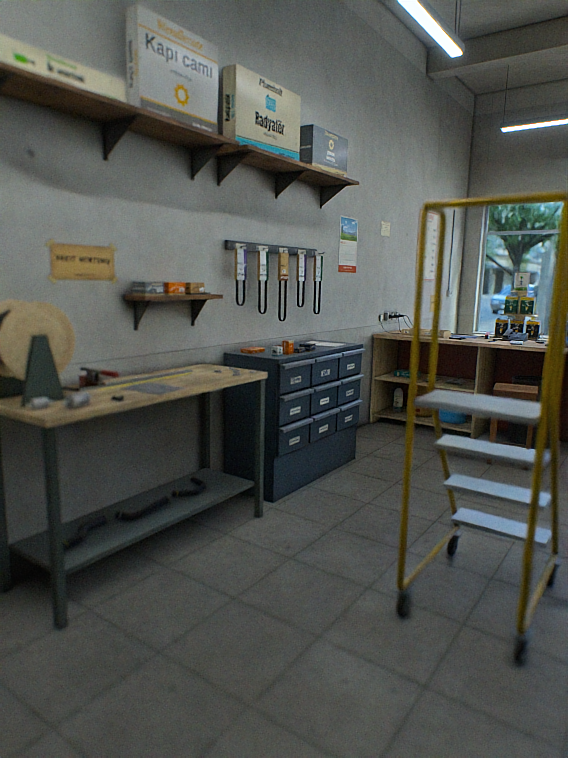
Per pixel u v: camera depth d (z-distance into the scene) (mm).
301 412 3610
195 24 3055
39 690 1888
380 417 5692
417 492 3732
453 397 2155
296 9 3782
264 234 3793
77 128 2547
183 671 1993
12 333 2147
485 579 2652
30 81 2090
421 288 2051
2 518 2414
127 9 2571
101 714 1790
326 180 4042
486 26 5134
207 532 3085
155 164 2945
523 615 1990
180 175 3099
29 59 2136
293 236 4082
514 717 1811
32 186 2405
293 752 1661
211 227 3355
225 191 3419
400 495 3674
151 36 2615
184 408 3353
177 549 2886
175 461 3345
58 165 2492
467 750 1680
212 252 3389
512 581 2639
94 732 1719
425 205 1995
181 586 2541
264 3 3505
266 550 2894
